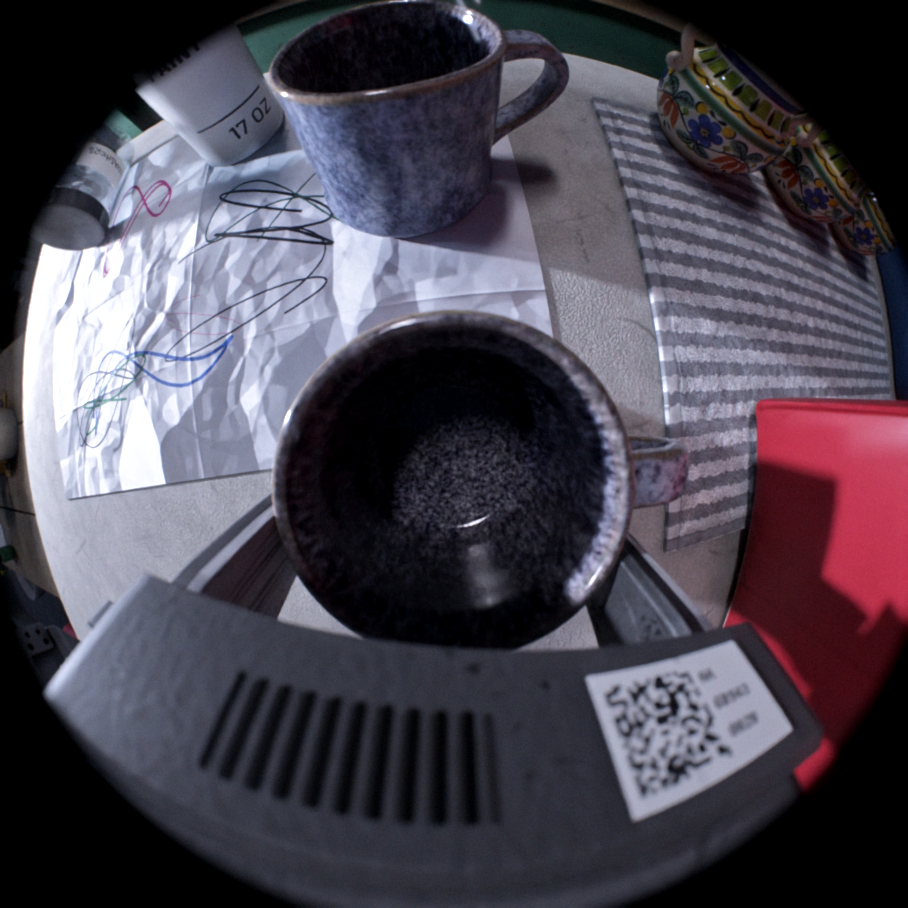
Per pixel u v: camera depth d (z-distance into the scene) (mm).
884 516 61
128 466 148
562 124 136
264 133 119
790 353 156
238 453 152
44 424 138
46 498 145
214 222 134
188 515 155
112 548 154
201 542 157
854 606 71
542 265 149
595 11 111
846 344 159
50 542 150
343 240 141
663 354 152
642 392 158
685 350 152
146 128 155
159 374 143
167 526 155
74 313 129
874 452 68
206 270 138
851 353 160
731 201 141
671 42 121
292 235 139
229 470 152
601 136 138
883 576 57
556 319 152
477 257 146
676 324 151
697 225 144
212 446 150
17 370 238
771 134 72
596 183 143
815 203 107
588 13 116
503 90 131
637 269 150
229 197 132
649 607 56
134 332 138
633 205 142
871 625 57
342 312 146
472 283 148
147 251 131
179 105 63
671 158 137
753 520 158
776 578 132
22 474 264
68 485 145
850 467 83
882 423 63
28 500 271
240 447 151
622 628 64
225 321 143
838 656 72
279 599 69
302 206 137
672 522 164
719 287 149
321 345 148
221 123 91
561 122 136
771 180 134
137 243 129
